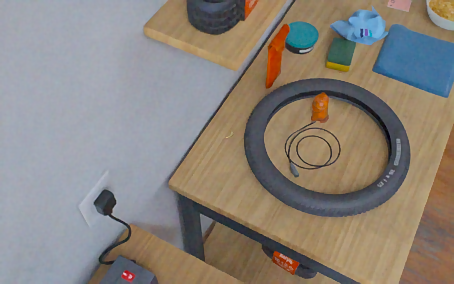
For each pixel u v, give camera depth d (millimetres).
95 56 710
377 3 1504
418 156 1180
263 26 791
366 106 1269
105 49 725
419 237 1969
